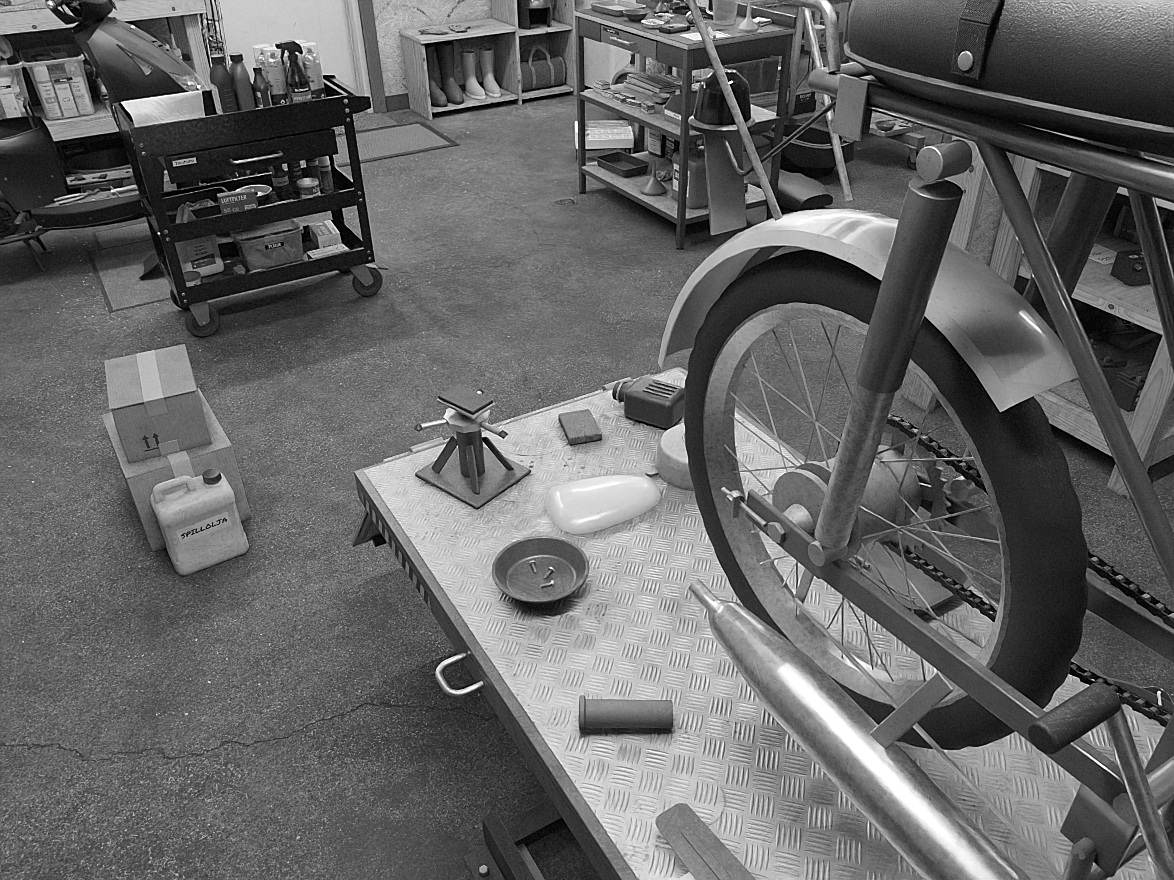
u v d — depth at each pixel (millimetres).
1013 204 646
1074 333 651
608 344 3464
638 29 3945
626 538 1444
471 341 3503
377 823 1852
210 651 2238
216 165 3245
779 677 938
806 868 994
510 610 1320
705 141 1003
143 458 2458
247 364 3390
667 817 1016
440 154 5380
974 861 789
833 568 916
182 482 2380
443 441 1680
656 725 1129
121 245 4335
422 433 2997
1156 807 657
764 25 3964
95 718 2079
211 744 2015
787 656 950
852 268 877
